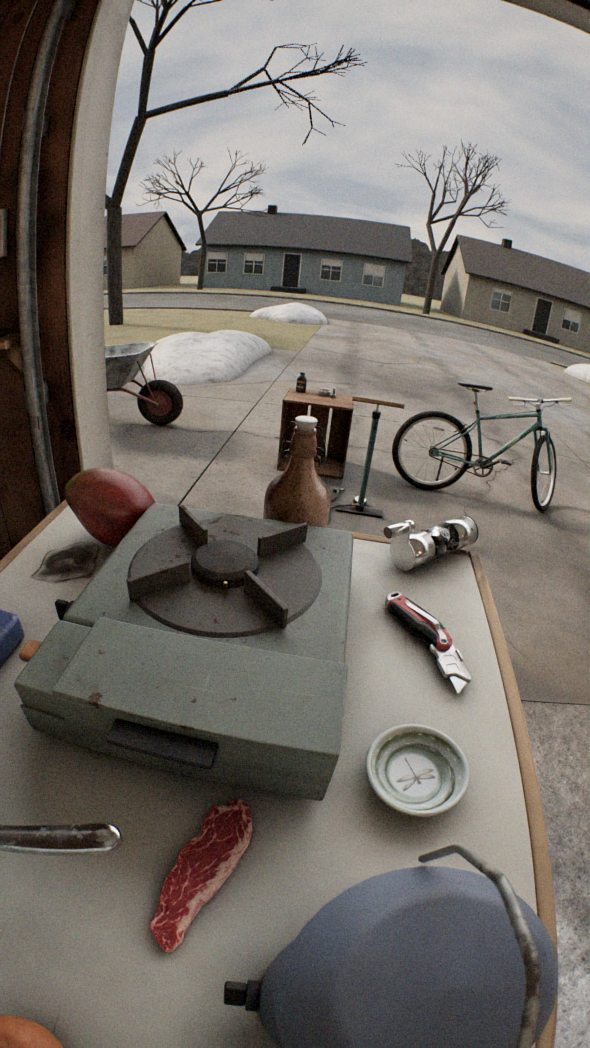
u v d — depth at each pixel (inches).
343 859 12.22
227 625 16.38
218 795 13.89
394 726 16.78
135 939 9.37
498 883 3.75
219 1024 7.44
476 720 17.06
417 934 4.55
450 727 16.77
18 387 37.96
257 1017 7.73
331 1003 3.78
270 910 10.68
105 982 8.00
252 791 14.14
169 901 10.29
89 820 12.41
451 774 14.49
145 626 16.07
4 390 38.30
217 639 15.90
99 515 22.51
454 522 26.63
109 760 14.45
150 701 12.58
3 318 34.13
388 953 4.34
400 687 18.46
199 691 13.09
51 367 36.50
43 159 25.43
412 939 4.49
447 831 13.02
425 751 15.42
